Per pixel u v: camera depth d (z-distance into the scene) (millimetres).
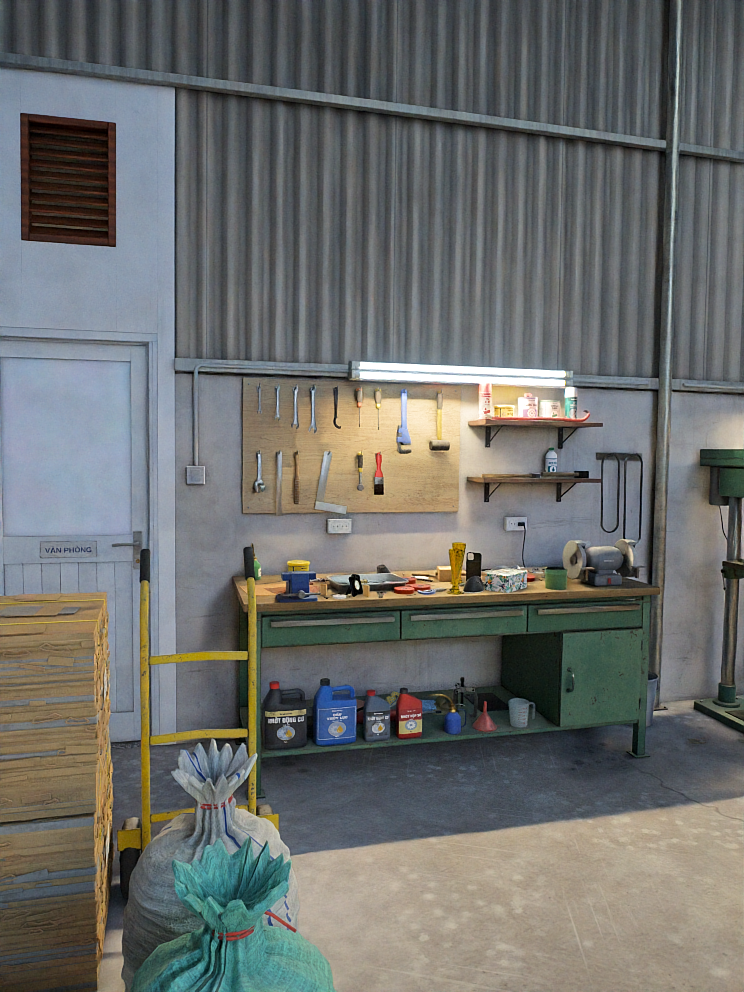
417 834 2891
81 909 1992
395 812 3067
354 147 3799
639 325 4293
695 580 4470
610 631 3559
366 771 3459
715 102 4331
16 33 3367
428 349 3974
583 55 4074
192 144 3614
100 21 3452
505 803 3157
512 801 3175
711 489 4353
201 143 3606
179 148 3577
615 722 3619
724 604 4292
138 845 2383
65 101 3431
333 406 3826
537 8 4010
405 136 3879
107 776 2387
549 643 3617
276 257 3727
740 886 2553
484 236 4014
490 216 4023
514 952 2206
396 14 3801
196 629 3742
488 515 4103
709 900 2471
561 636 3507
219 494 3729
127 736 3746
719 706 4270
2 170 3384
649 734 3952
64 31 3438
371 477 3900
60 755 1962
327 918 2359
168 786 3274
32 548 3577
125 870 2349
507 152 4023
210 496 3718
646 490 4344
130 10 3482
